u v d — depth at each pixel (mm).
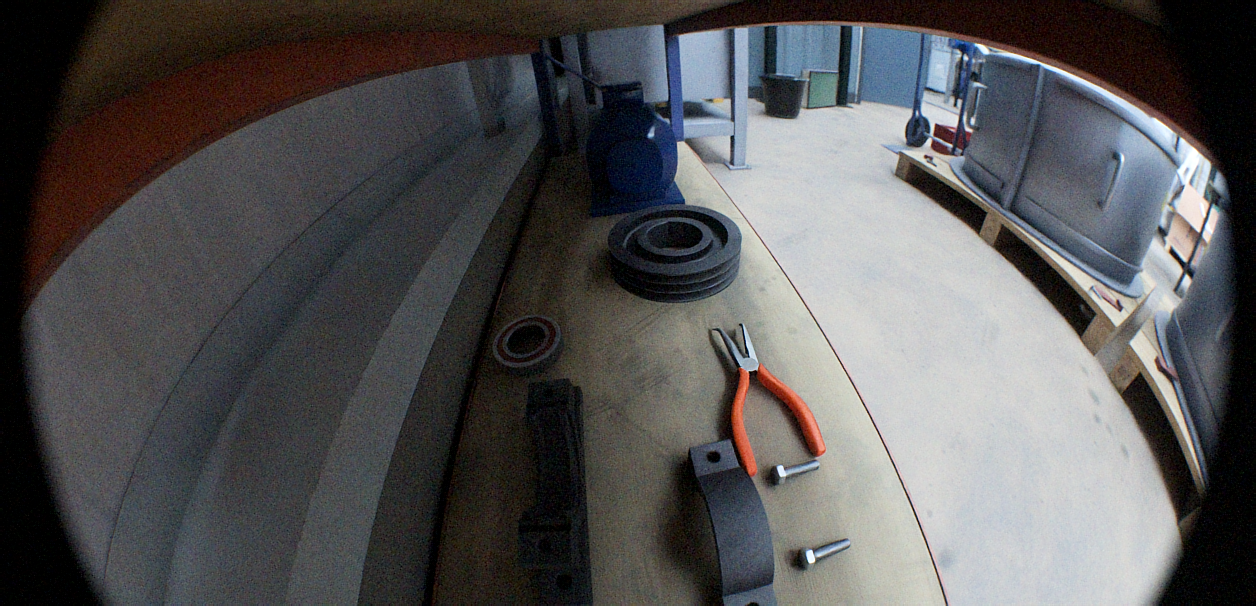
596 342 433
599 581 226
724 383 365
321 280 352
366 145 456
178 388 132
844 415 310
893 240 798
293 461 160
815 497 254
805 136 1593
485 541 254
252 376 226
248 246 239
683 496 277
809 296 669
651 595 214
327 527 145
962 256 713
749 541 197
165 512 77
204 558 80
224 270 205
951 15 103
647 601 210
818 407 324
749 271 510
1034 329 475
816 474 271
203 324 174
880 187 1068
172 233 135
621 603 211
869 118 2059
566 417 284
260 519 121
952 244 761
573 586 212
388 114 511
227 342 201
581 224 680
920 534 199
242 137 211
